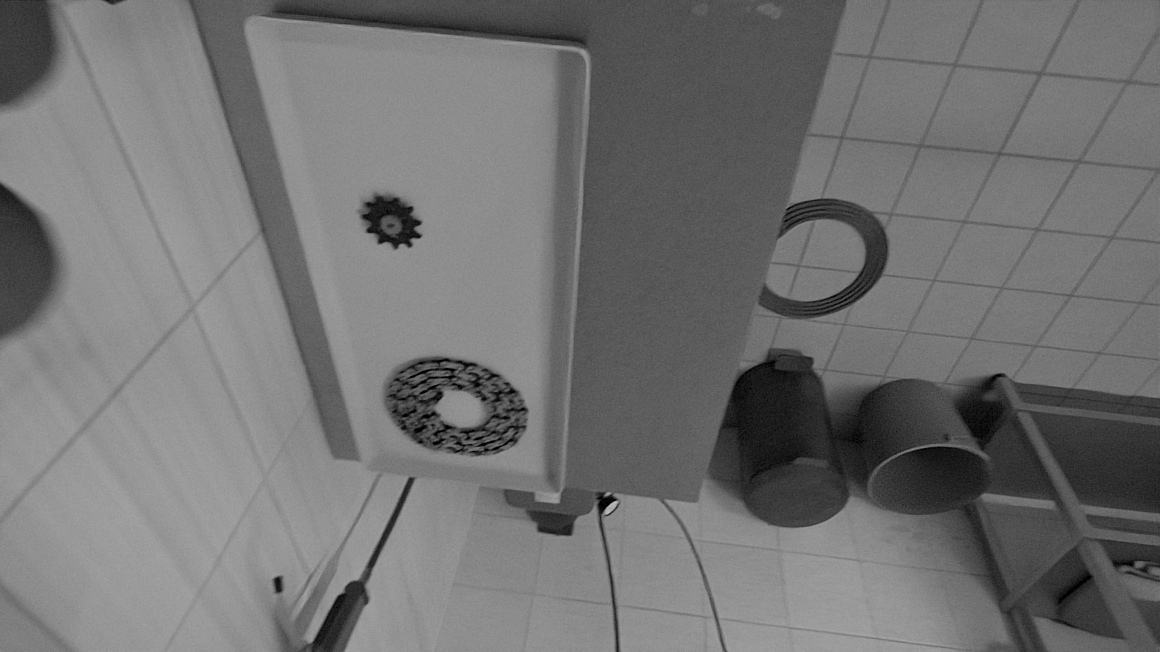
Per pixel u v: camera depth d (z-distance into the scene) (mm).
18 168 322
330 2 415
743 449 1645
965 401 1785
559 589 1533
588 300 553
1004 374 1705
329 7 418
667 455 677
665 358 588
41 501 358
